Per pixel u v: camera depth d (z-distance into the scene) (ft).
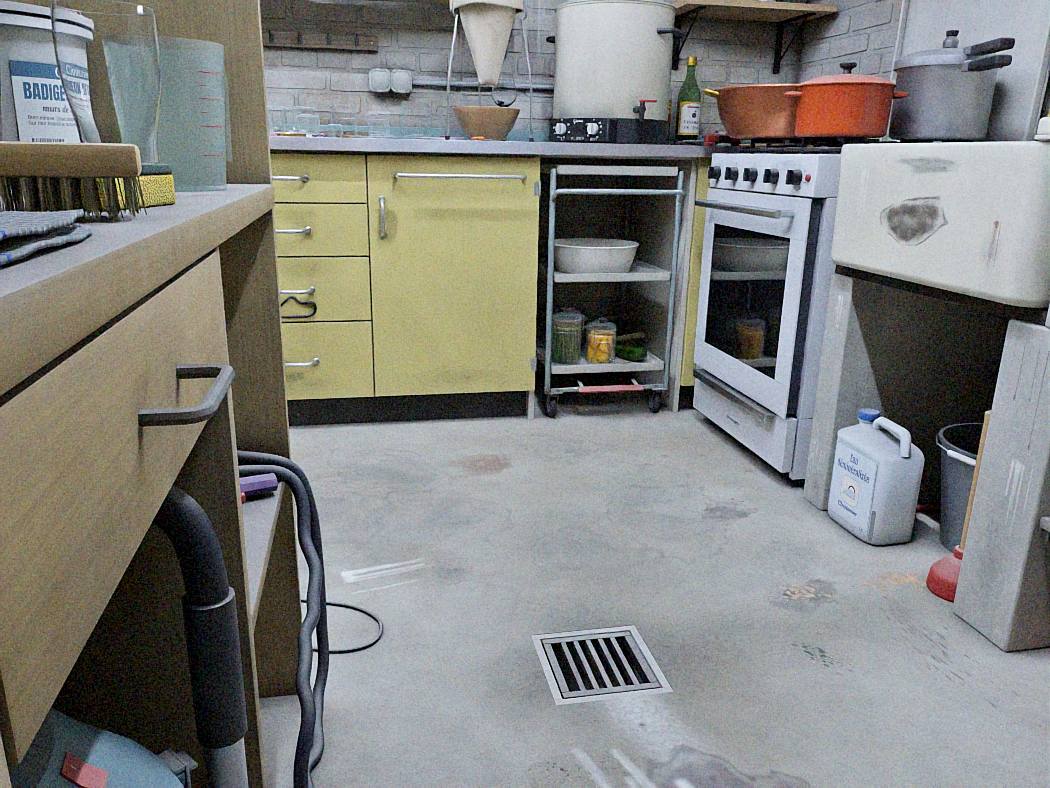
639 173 8.190
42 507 0.906
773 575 5.603
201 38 3.325
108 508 1.135
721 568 5.685
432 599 5.221
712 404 8.312
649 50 7.896
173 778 1.997
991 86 6.479
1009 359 4.638
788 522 6.426
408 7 9.101
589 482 7.139
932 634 4.938
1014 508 4.645
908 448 5.844
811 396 6.820
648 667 4.570
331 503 6.614
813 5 9.126
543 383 10.205
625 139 8.077
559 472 7.351
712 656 4.679
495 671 4.506
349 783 3.688
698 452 7.916
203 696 2.136
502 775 3.753
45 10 2.690
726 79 10.041
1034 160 4.261
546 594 5.306
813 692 4.379
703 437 8.343
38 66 2.739
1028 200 4.320
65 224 1.190
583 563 5.718
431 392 8.444
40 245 1.085
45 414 0.925
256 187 3.208
